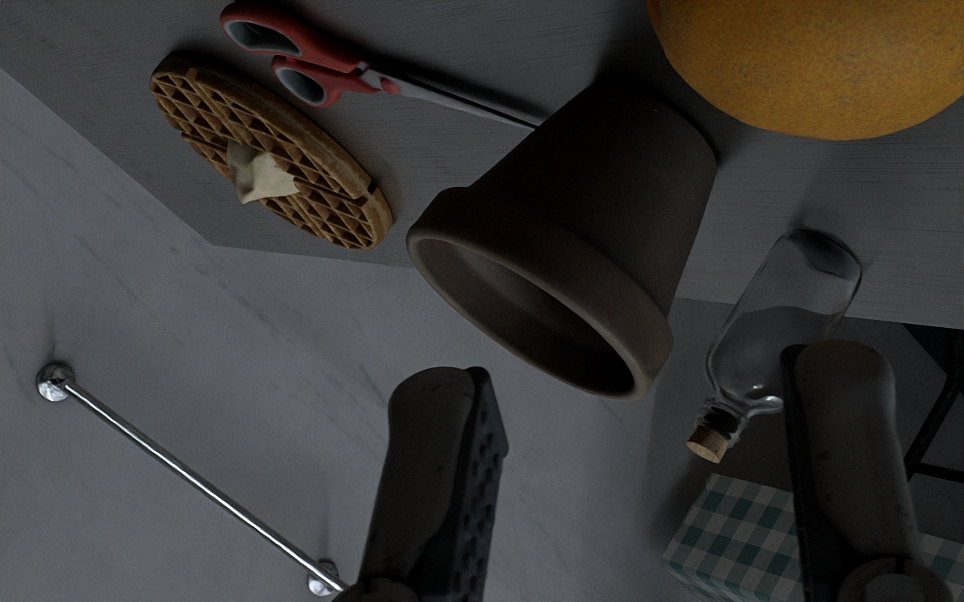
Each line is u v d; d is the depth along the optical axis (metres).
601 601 2.325
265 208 1.089
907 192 0.535
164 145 1.105
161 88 0.916
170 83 0.897
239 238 1.222
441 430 0.183
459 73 0.678
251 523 1.911
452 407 0.185
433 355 2.133
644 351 0.552
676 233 0.571
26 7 1.006
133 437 1.820
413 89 0.704
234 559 1.992
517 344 0.636
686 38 0.382
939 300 0.592
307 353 2.028
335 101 0.781
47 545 1.857
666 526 2.384
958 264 0.558
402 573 0.169
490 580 2.212
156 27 0.878
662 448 2.369
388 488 0.179
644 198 0.561
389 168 0.849
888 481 0.166
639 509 2.352
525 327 0.637
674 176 0.571
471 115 0.712
